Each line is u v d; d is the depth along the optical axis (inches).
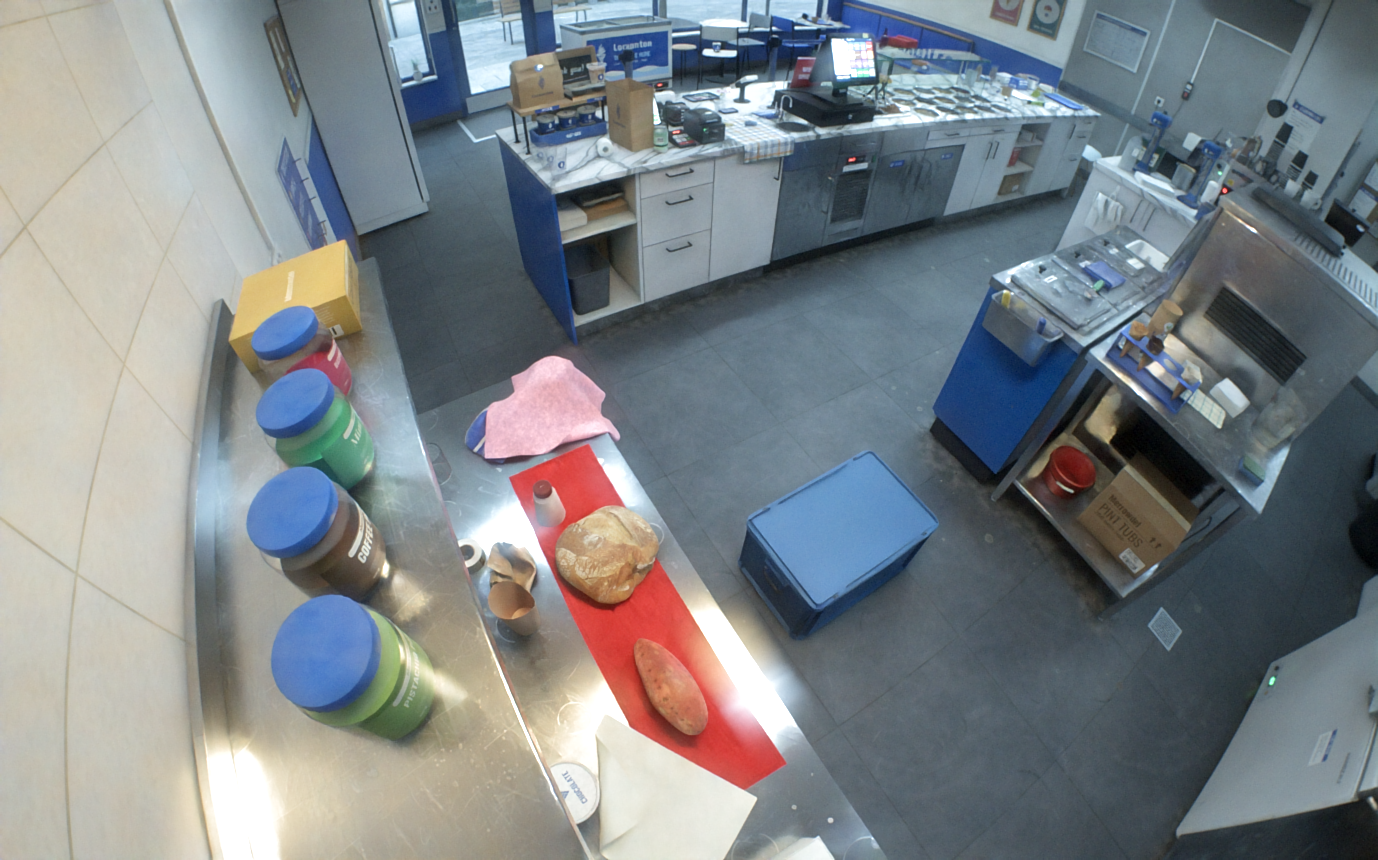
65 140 15.20
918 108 117.14
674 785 31.99
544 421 50.33
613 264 118.89
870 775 60.68
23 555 9.92
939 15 205.14
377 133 127.34
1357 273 40.97
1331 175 64.82
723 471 91.35
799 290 123.42
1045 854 51.19
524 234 114.55
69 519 12.54
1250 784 41.54
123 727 11.38
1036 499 77.37
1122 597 65.88
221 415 26.48
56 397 13.33
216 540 21.37
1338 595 66.39
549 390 49.97
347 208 137.64
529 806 15.42
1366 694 32.52
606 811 30.32
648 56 206.60
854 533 69.41
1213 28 107.15
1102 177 106.76
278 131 68.57
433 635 19.11
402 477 23.72
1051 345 62.52
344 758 15.97
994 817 55.40
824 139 102.31
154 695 13.57
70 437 13.70
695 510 86.66
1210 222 51.91
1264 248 46.04
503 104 218.21
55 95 14.20
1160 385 55.52
